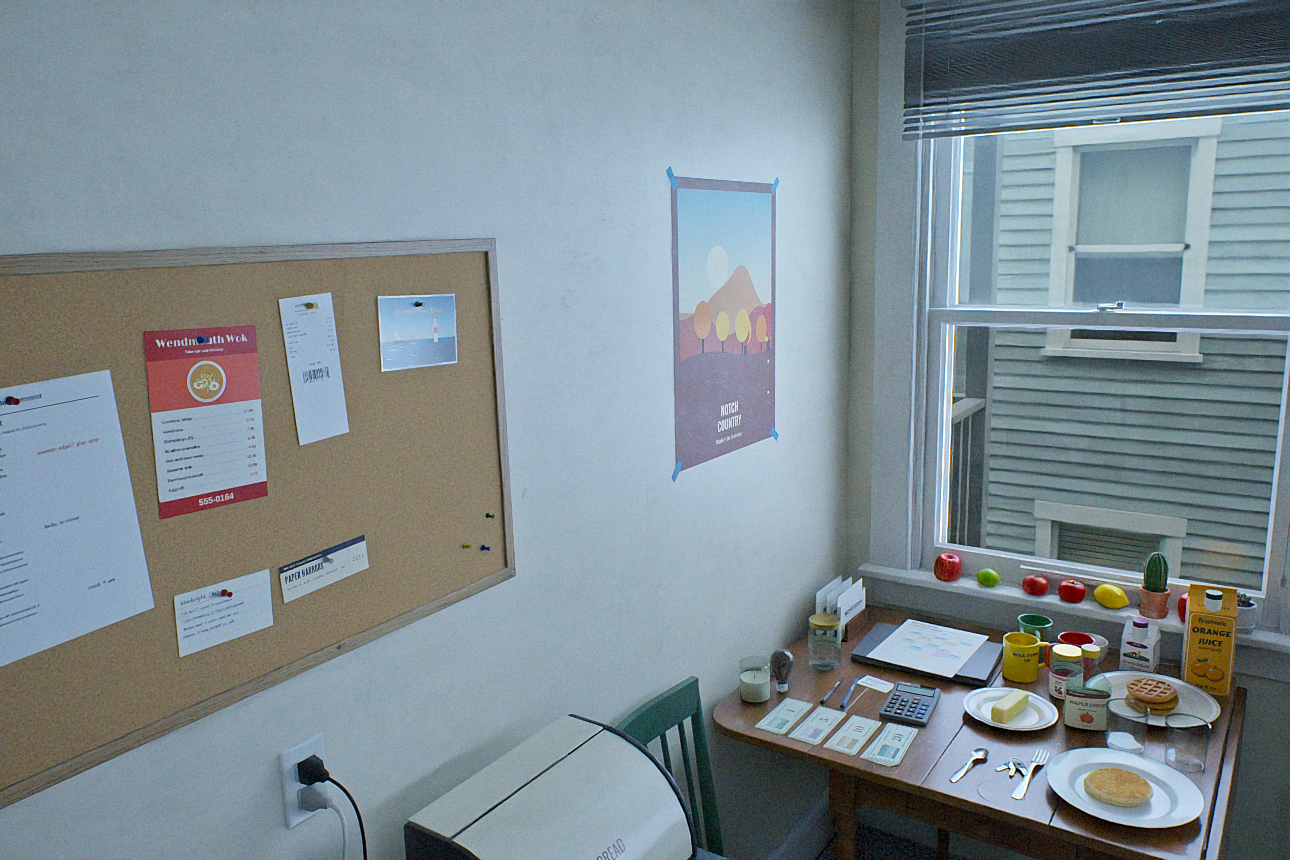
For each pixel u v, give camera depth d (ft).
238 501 3.931
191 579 3.798
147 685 3.689
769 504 8.002
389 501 4.592
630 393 6.214
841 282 8.796
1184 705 7.133
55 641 3.393
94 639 3.509
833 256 8.601
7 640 3.265
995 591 8.519
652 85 6.106
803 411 8.380
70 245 3.357
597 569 6.092
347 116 4.247
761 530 7.924
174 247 3.661
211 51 3.711
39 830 3.449
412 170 4.575
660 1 6.095
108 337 3.452
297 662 4.225
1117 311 7.899
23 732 3.338
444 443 4.852
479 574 5.149
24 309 3.220
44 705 3.387
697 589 7.150
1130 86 7.214
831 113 8.300
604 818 4.808
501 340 5.101
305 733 4.362
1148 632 7.609
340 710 4.514
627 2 5.818
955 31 7.871
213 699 3.906
